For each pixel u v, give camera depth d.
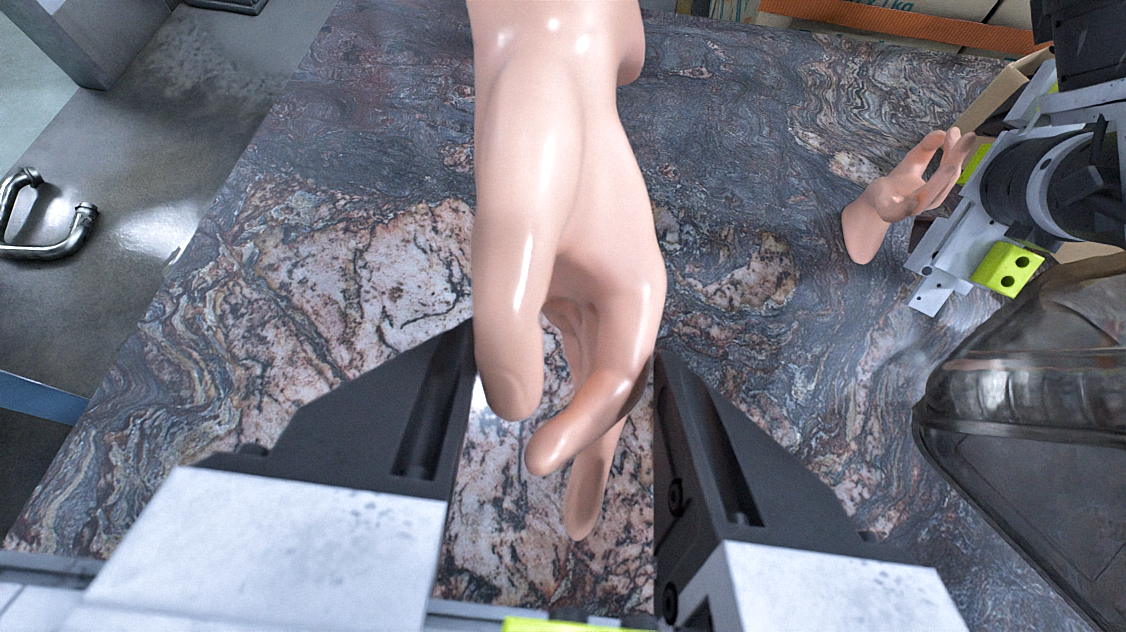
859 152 0.602
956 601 0.405
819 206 0.568
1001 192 0.318
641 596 0.405
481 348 0.114
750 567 0.089
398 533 0.080
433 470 0.100
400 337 0.497
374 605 0.072
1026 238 0.301
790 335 0.501
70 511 0.428
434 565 0.080
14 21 1.512
